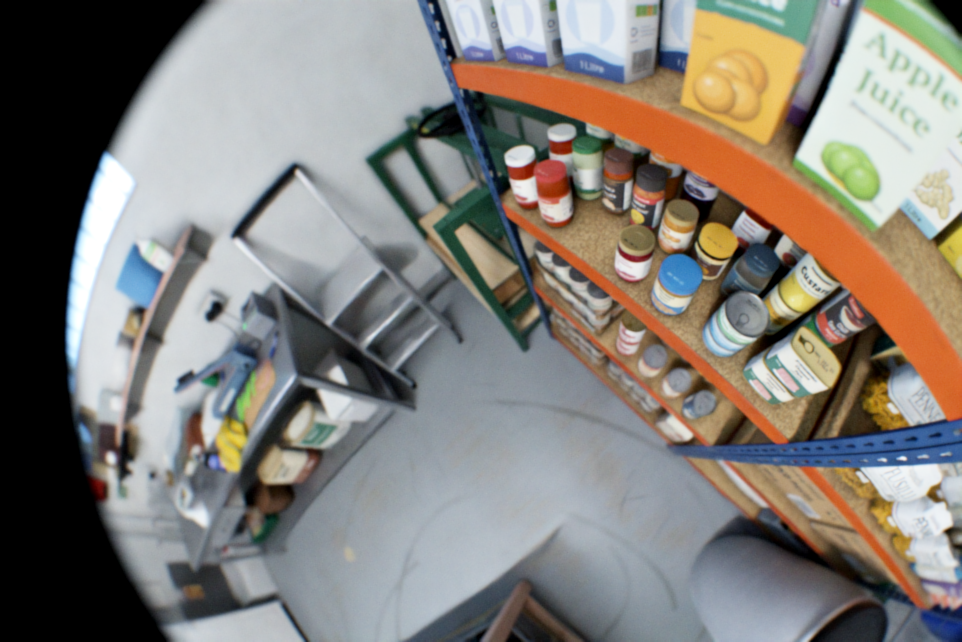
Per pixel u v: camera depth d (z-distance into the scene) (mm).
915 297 124
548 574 1218
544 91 280
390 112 868
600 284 621
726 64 143
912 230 143
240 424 668
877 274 148
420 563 1263
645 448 1412
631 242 480
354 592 1172
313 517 1368
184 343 601
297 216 861
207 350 737
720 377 494
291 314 1111
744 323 408
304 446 1243
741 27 107
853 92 85
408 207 1243
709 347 505
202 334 685
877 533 318
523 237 1204
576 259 617
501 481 1416
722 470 1202
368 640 1027
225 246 633
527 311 1549
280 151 621
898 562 267
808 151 150
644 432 1441
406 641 1049
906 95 53
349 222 1098
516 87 303
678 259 464
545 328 1694
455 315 1787
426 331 1517
